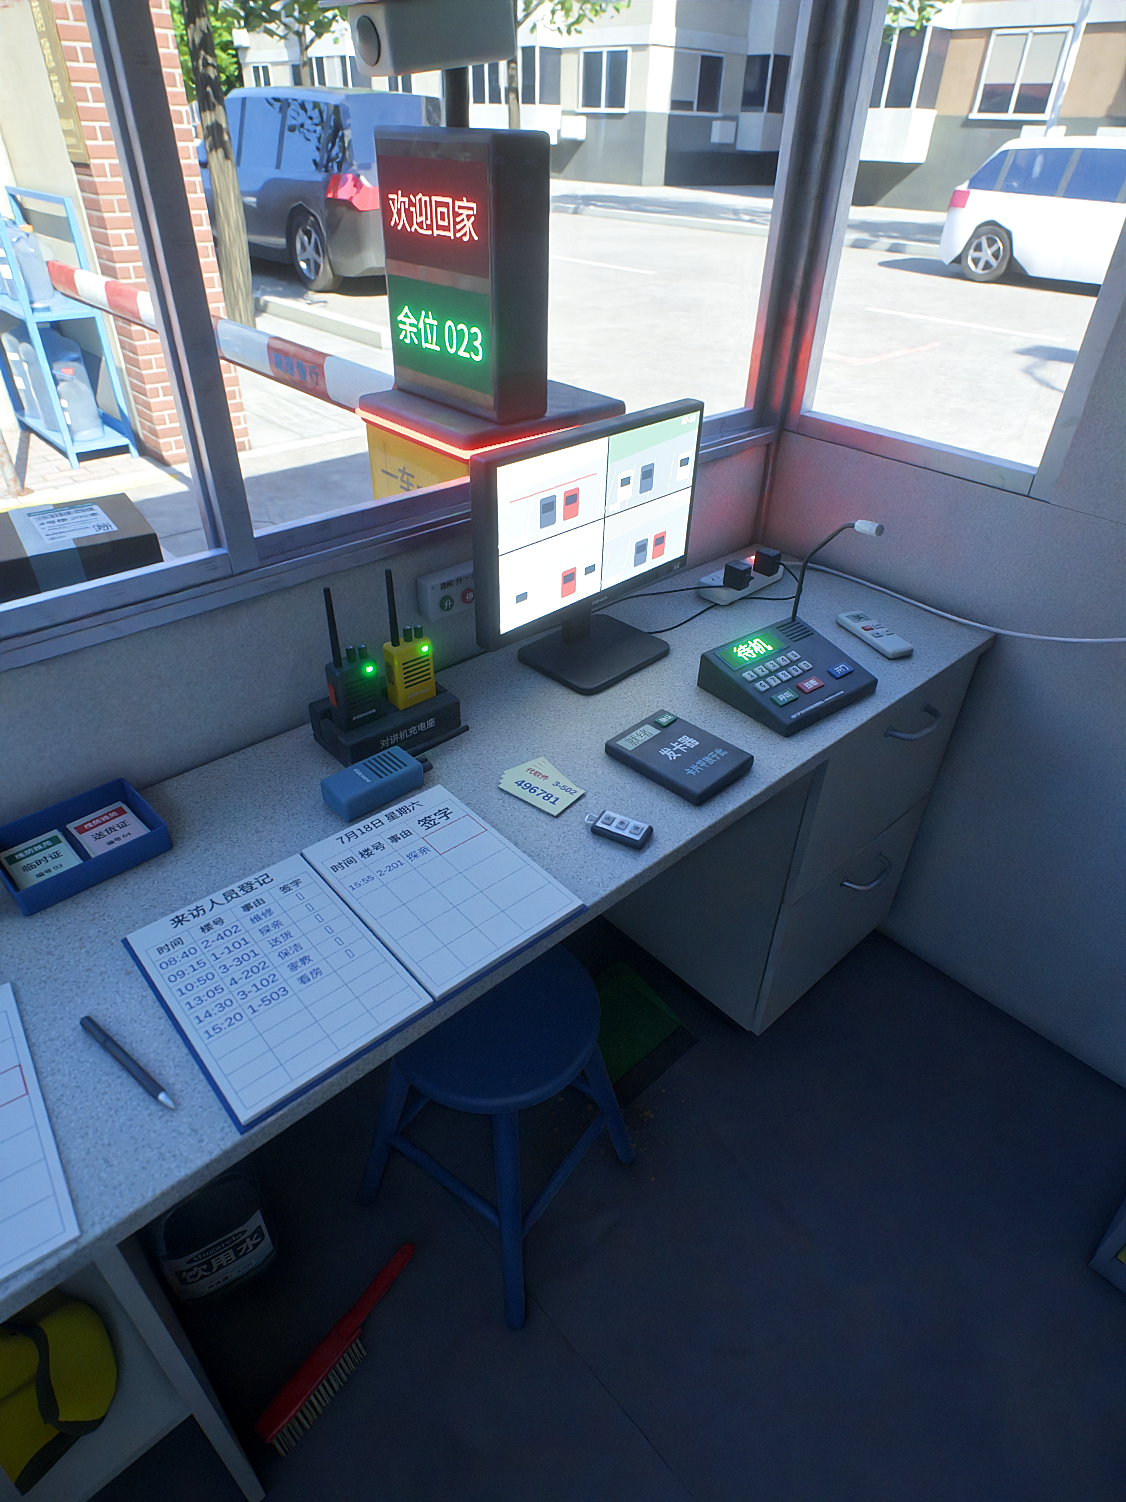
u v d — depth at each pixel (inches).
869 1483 44.15
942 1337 49.63
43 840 37.48
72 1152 26.67
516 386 49.42
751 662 48.75
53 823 38.21
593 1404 46.57
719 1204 55.45
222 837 38.52
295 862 36.88
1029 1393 47.52
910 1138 59.47
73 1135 27.12
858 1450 45.25
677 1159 57.80
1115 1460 45.20
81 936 33.67
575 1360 48.21
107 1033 29.86
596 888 36.57
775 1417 46.32
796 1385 47.53
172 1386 36.23
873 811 57.57
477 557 43.11
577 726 46.44
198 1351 48.07
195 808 40.08
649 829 39.01
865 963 71.97
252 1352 48.10
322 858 37.01
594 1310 50.28
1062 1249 53.77
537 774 42.62
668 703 48.55
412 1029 30.89
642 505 49.46
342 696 41.46
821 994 69.25
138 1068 28.68
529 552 44.35
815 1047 65.20
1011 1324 50.27
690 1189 56.18
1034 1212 55.58
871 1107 61.29
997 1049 65.50
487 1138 58.64
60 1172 25.99
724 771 42.21
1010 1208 55.75
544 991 47.07
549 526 44.60
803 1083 62.70
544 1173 56.78
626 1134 55.60
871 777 54.22
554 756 44.16
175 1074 28.94
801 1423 46.13
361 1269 51.73
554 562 46.09
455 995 31.80
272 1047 29.51
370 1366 47.71
